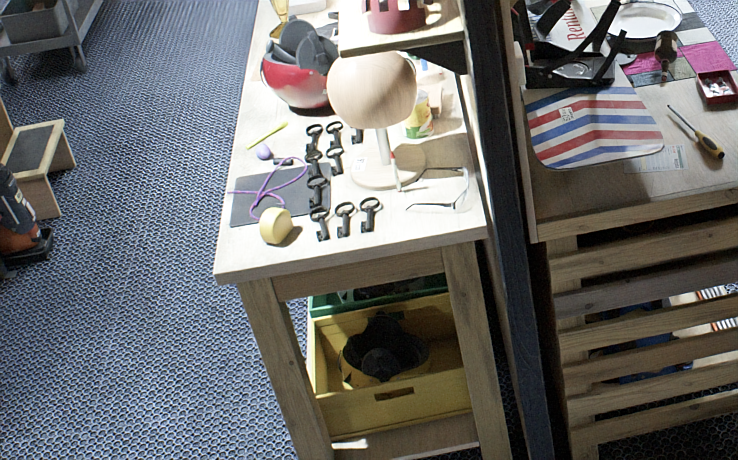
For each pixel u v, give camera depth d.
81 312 3.185
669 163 2.289
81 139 4.177
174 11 5.326
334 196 2.202
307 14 3.065
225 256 2.026
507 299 2.158
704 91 2.520
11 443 2.671
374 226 2.099
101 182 3.881
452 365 2.660
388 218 2.123
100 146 4.124
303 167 2.303
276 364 2.162
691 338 2.418
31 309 3.201
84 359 2.990
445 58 2.022
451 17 1.930
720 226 2.261
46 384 2.883
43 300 3.235
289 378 2.189
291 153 2.367
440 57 2.019
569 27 2.761
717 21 4.867
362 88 2.102
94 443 2.678
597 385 2.635
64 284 3.318
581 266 2.214
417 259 2.129
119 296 3.250
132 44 5.000
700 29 2.875
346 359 2.486
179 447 2.674
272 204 2.177
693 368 2.481
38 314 3.177
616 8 2.630
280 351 2.148
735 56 4.556
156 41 5.008
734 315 2.405
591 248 2.212
